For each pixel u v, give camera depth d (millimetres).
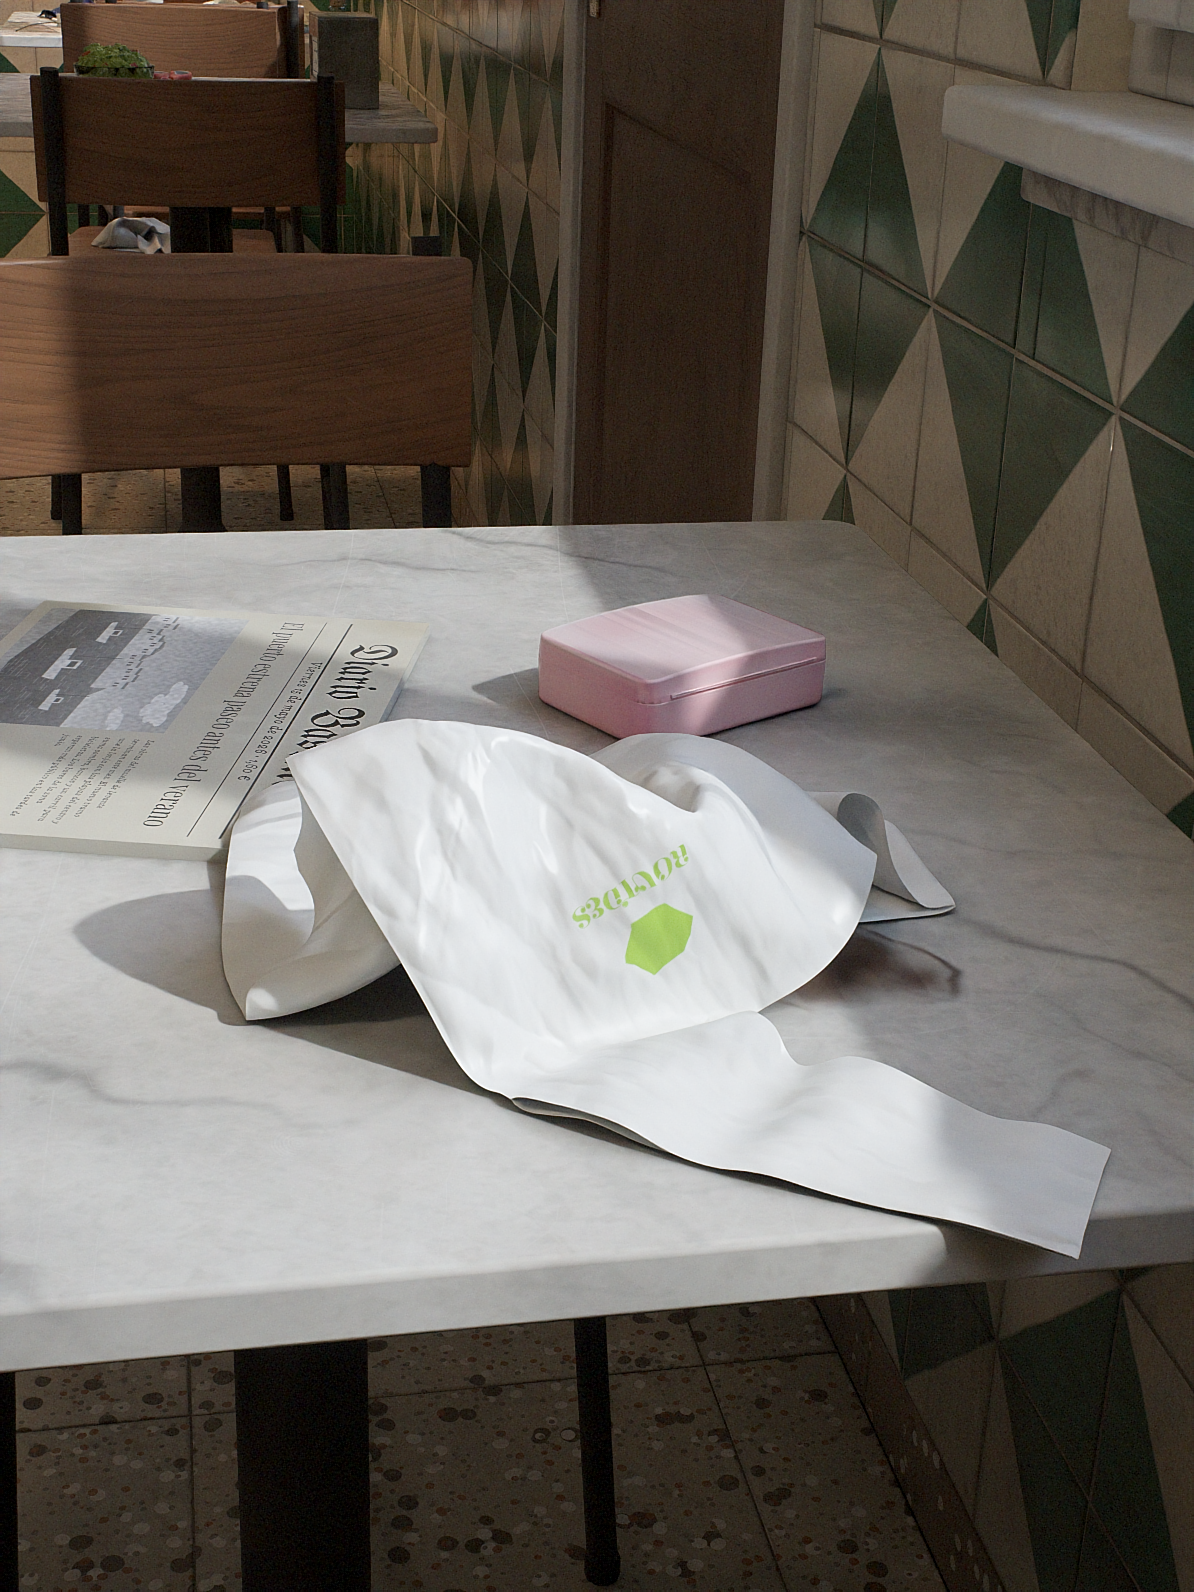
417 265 1511
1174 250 1021
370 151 5136
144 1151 621
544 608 1090
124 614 1039
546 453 2896
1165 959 755
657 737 781
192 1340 568
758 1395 1678
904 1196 609
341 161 2725
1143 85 1169
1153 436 1099
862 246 1542
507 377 3202
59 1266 569
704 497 2062
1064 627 1219
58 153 2637
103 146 2646
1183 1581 1126
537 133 2851
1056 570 1227
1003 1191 610
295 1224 590
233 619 1038
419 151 4161
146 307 1489
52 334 1473
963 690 1000
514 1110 648
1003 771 910
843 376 1600
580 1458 1604
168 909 764
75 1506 1540
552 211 2772
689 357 2096
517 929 669
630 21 2270
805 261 1682
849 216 1569
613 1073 649
